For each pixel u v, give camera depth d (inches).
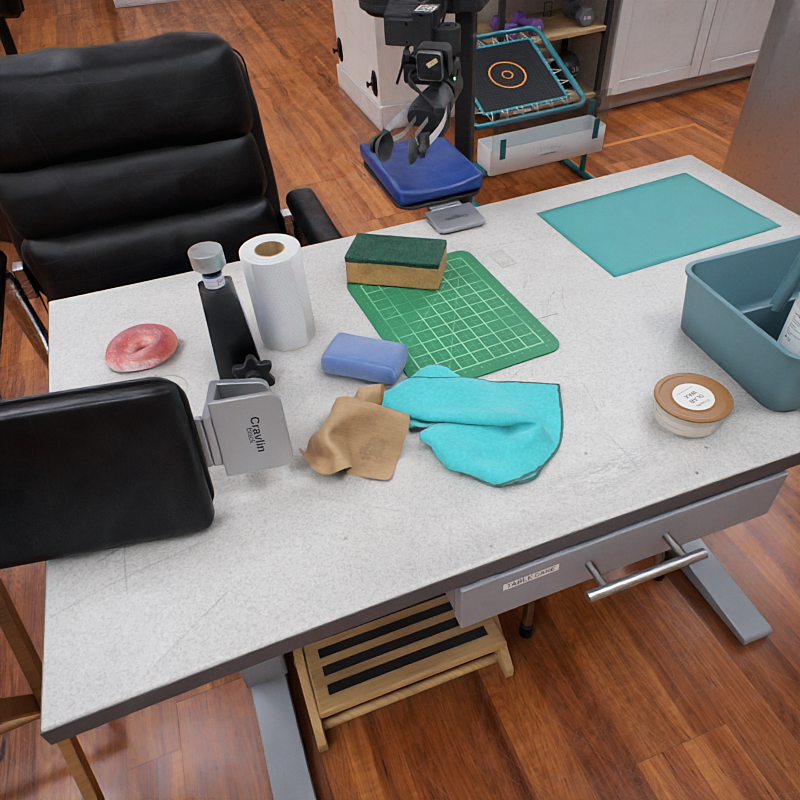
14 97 46.57
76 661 24.65
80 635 25.37
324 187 116.56
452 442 30.59
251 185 54.72
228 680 53.75
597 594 28.50
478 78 107.45
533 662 53.67
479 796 47.10
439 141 52.38
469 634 49.82
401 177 48.25
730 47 134.09
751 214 45.48
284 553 27.53
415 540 27.70
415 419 32.64
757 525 62.27
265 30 184.78
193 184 53.08
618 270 41.50
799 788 46.94
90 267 52.96
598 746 49.11
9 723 46.93
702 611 56.33
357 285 41.51
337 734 50.40
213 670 24.43
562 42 134.80
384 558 27.13
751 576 58.52
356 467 30.57
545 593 30.21
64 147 48.94
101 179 50.86
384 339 37.45
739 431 31.38
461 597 27.65
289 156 126.30
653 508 28.88
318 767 48.86
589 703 51.27
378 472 30.26
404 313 39.16
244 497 29.77
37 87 46.77
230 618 25.54
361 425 30.26
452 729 50.29
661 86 136.80
